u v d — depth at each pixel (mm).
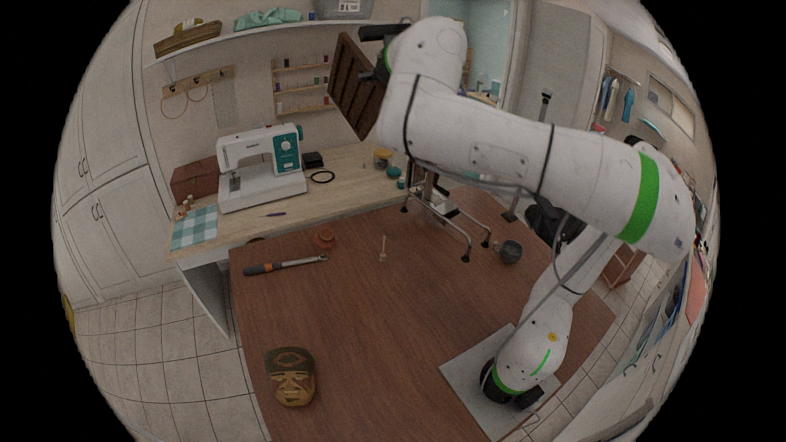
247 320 724
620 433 312
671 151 1956
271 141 1070
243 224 1041
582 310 782
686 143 1567
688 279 606
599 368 1192
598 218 258
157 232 1318
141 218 1203
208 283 1314
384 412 556
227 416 969
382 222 1113
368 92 705
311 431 497
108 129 788
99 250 1054
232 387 1117
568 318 493
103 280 1156
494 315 791
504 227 1128
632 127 2573
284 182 1150
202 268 1283
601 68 1462
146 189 1142
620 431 354
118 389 696
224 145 973
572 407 1026
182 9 700
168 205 1282
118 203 1049
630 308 1533
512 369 485
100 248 1057
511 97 2040
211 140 1244
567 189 271
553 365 417
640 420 239
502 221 1160
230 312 1495
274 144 1083
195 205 1120
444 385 617
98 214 927
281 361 530
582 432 616
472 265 955
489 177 2561
